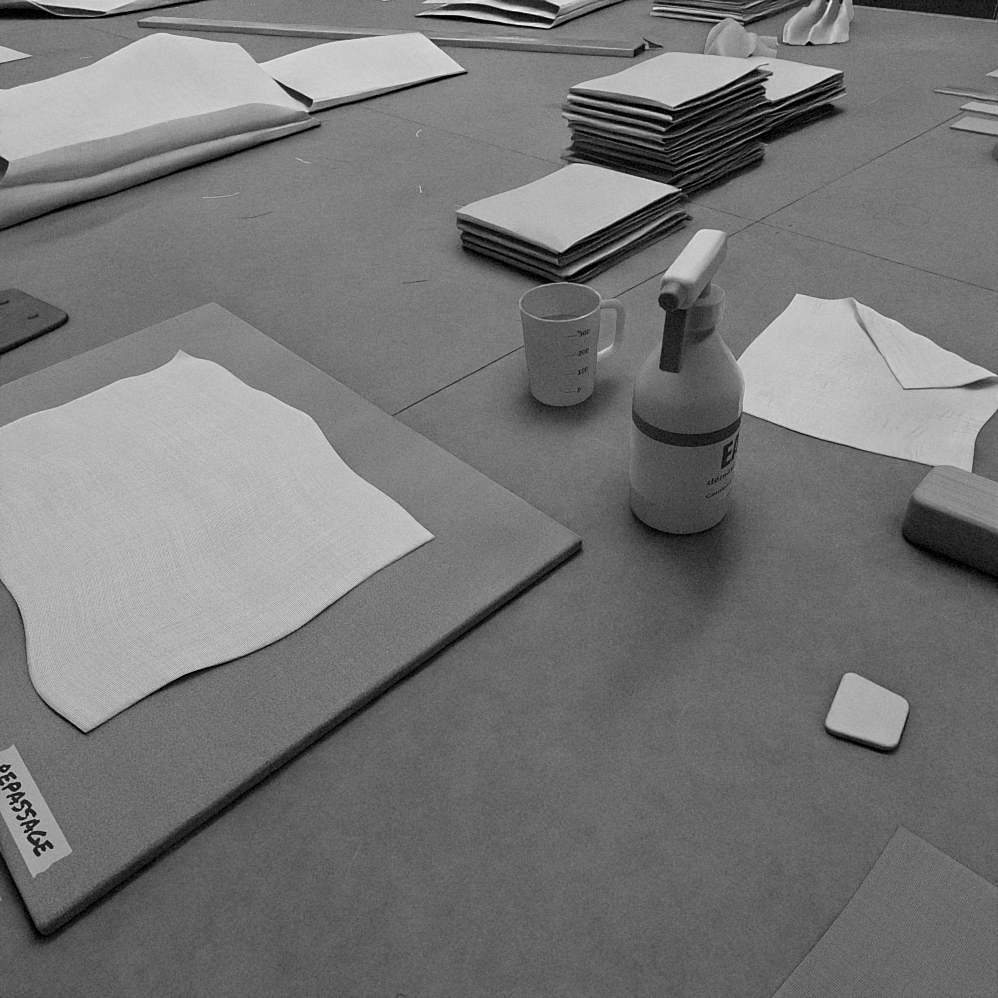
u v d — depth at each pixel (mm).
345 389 839
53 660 590
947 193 1148
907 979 414
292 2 2555
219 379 866
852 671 557
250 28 2228
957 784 492
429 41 1834
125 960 445
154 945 450
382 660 573
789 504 687
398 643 584
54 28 2472
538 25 2076
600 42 1859
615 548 660
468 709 553
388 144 1459
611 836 481
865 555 637
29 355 959
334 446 767
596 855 473
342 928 451
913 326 888
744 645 579
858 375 822
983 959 419
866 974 417
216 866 482
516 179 1291
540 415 805
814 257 1025
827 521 669
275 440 776
